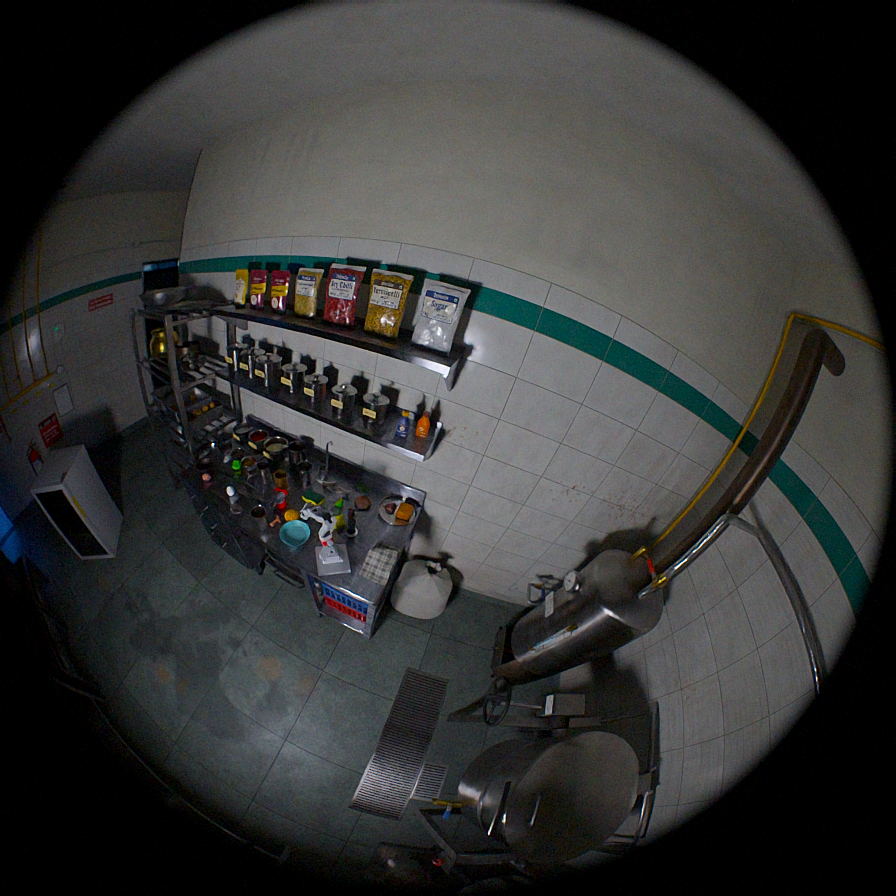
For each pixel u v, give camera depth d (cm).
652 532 115.5
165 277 360.7
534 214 68.6
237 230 93.1
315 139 62.2
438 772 70.2
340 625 143.2
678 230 51.1
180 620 94.9
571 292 79.0
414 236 83.4
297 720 80.2
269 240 93.8
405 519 133.4
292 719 79.5
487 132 53.4
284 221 87.9
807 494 28.0
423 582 145.7
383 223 82.7
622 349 82.5
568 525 128.4
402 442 103.3
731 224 36.3
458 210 74.5
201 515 115.9
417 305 96.9
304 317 95.3
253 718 69.4
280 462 140.4
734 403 71.2
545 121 44.4
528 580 159.4
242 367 109.7
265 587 145.6
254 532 100.2
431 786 60.7
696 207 41.5
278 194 80.2
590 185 55.6
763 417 58.6
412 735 90.8
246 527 100.5
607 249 66.9
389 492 146.9
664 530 111.0
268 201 82.6
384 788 55.5
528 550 144.9
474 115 49.4
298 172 73.0
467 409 113.1
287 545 101.6
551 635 99.8
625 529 119.7
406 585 144.7
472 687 124.8
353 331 92.0
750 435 65.8
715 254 48.1
